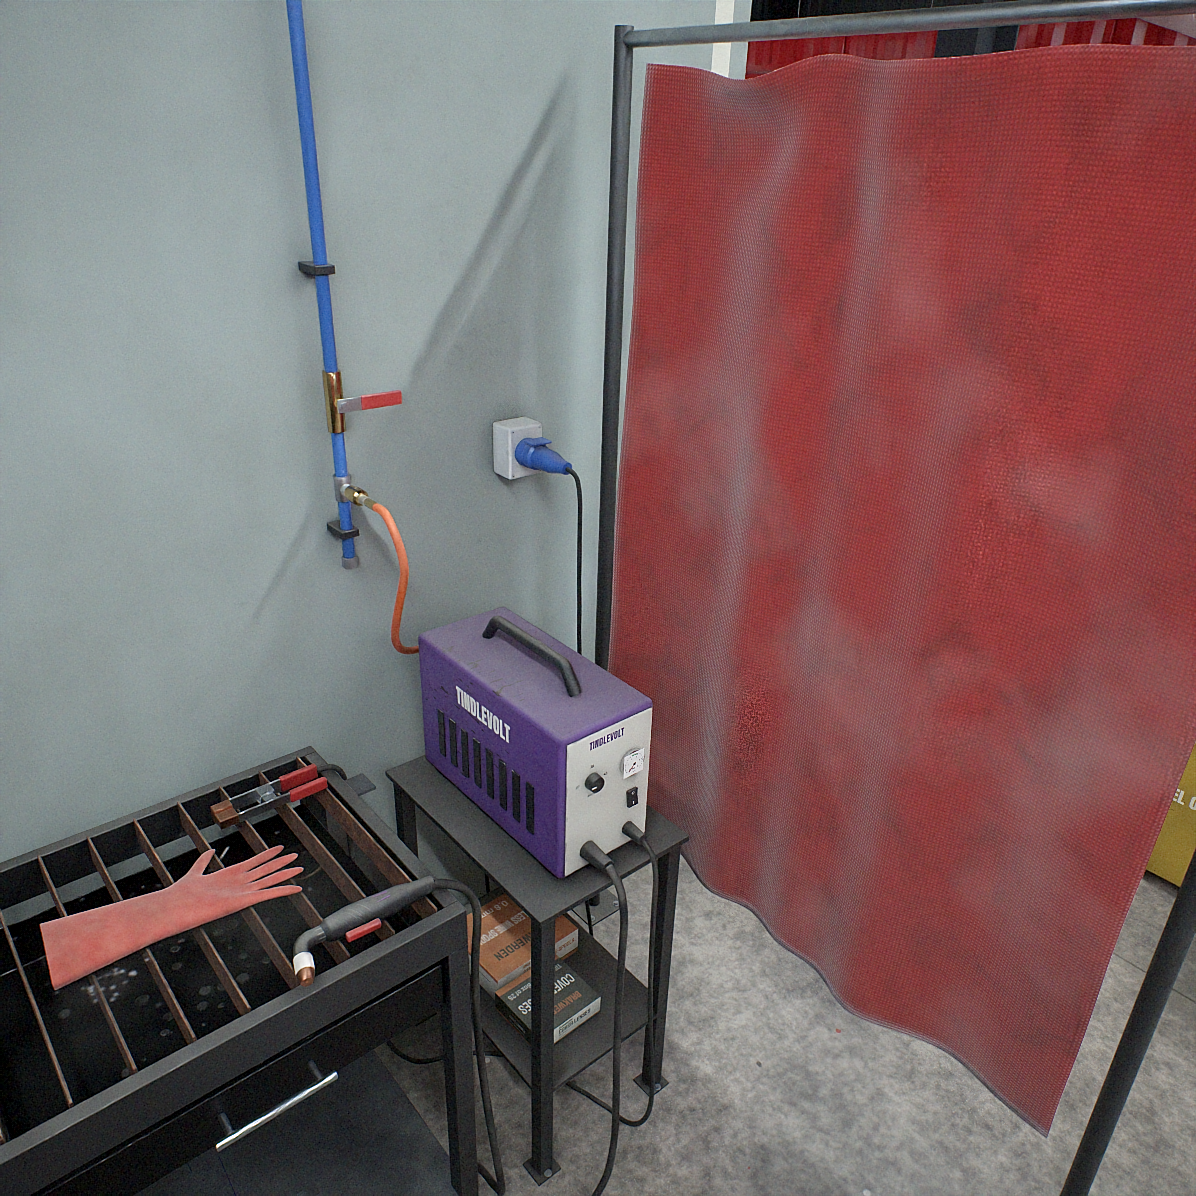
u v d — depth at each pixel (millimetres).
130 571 1492
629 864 1646
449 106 1557
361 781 1663
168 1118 1266
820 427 1526
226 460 1527
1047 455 1260
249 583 1630
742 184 1551
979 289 1249
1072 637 1305
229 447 1523
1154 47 1056
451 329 1707
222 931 1555
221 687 1667
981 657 1407
